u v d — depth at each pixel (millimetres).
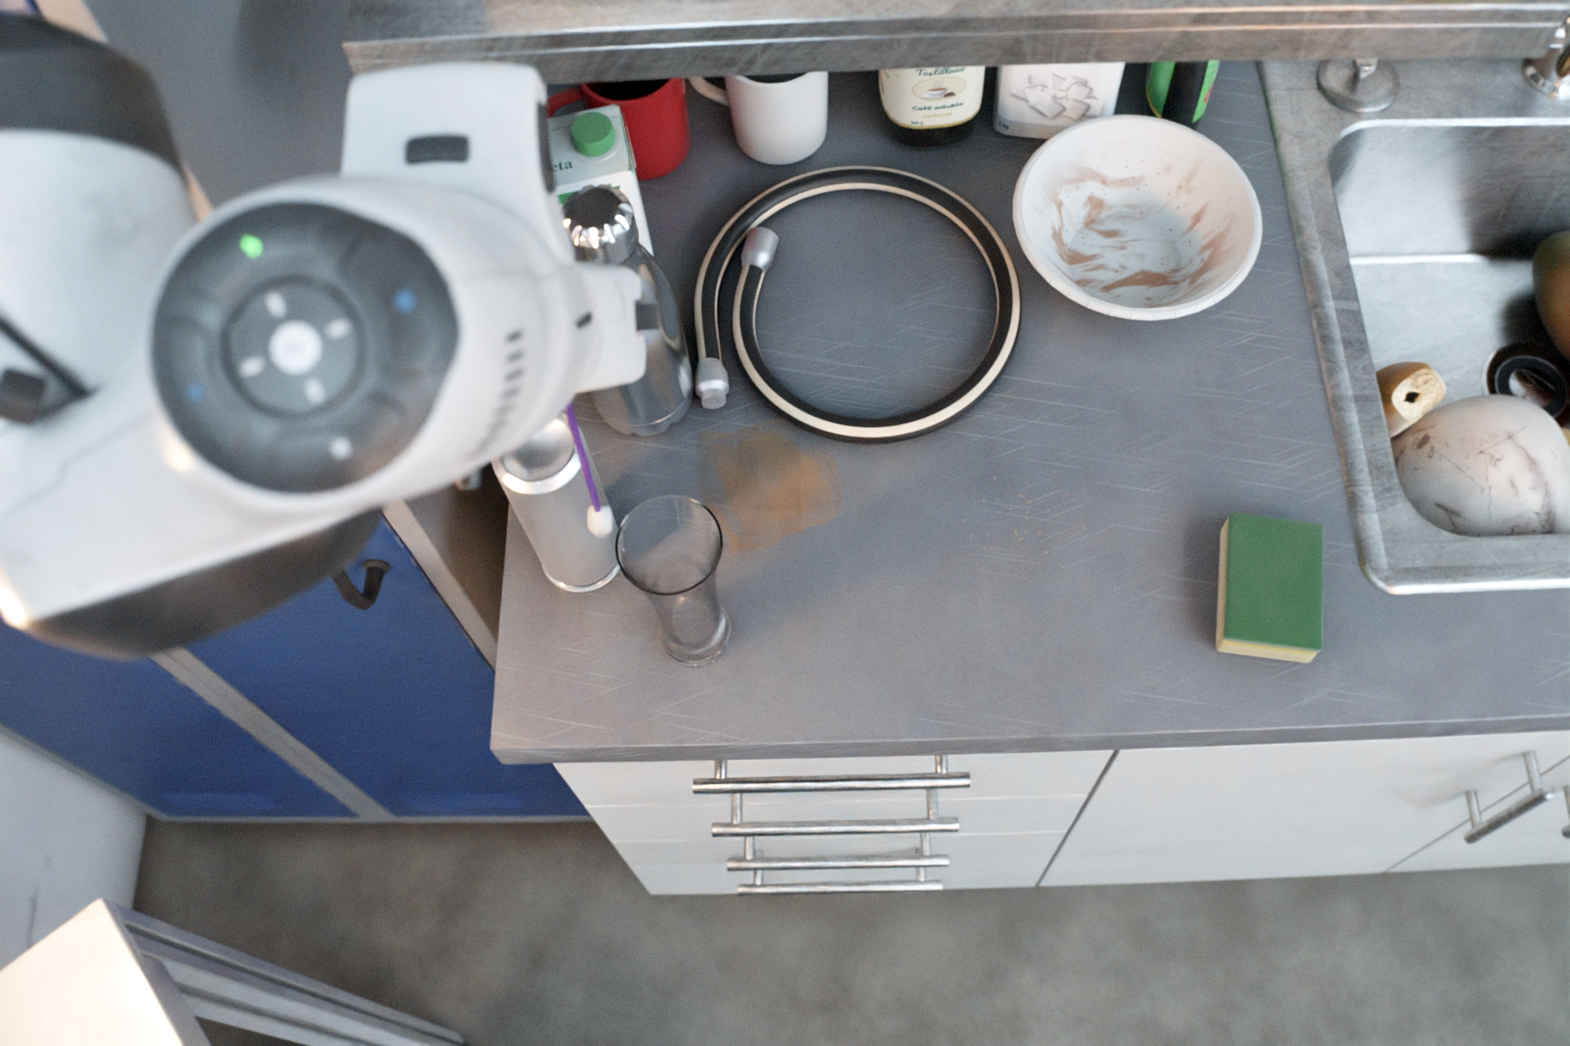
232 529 354
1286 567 930
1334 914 1716
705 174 1130
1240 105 1138
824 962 1723
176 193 394
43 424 353
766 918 1750
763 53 646
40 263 355
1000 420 1021
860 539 986
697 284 1065
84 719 1387
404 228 332
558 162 931
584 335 478
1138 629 948
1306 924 1713
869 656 948
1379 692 920
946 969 1713
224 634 1168
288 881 1794
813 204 1112
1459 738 1093
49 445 350
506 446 447
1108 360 1039
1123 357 1040
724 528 993
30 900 1550
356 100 463
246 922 1772
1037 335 1051
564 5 638
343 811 1724
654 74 657
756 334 1062
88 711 1363
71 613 367
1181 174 1060
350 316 324
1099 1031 1672
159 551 357
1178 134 1049
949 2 628
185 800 1673
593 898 1770
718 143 1143
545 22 634
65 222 359
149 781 1603
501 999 1719
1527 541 959
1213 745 945
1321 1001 1672
